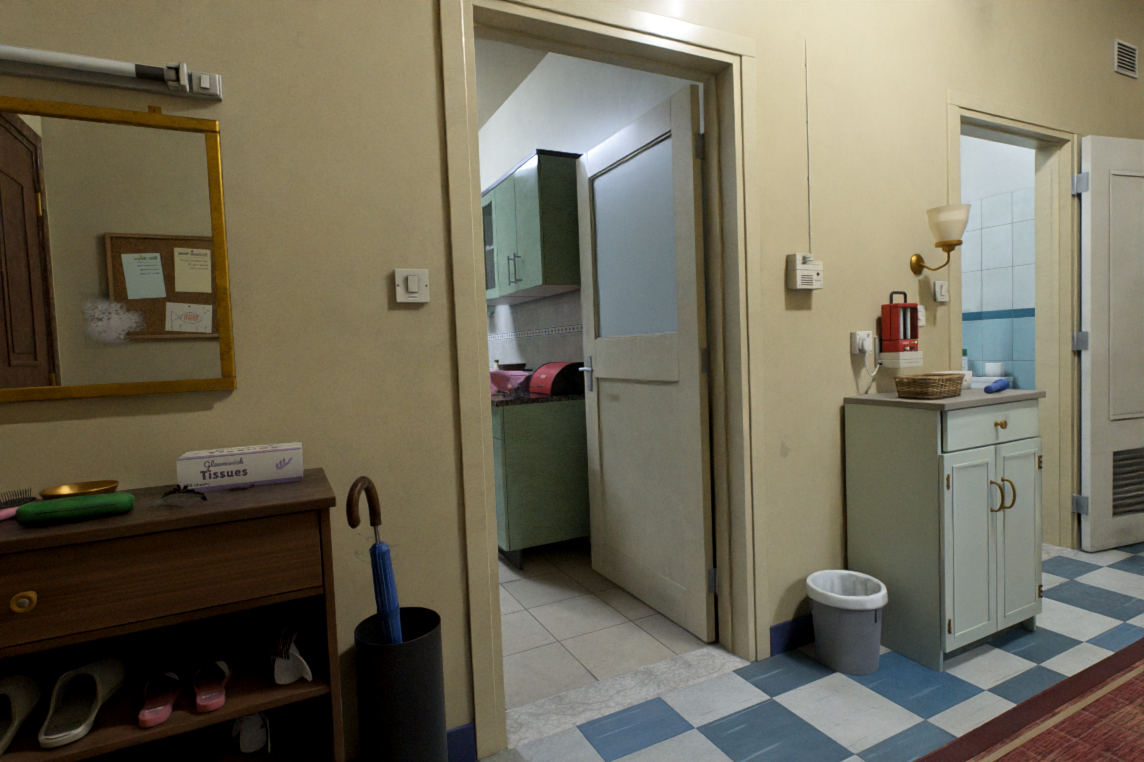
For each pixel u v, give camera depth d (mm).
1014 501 2032
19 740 1018
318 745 1266
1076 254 2960
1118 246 2939
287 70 1400
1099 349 2924
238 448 1313
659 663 2093
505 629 2405
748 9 2011
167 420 1313
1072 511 3014
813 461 2201
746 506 2057
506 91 4070
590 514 2993
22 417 1204
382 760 1337
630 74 2797
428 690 1369
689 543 2272
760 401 2061
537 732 1742
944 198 2505
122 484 1280
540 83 3689
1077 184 2919
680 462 2314
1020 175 4138
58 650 1222
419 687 1351
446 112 1555
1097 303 2909
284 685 1157
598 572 2976
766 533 2089
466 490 1604
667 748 1655
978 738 1638
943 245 2292
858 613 1950
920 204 2436
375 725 1338
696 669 2044
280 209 1401
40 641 958
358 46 1468
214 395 1351
